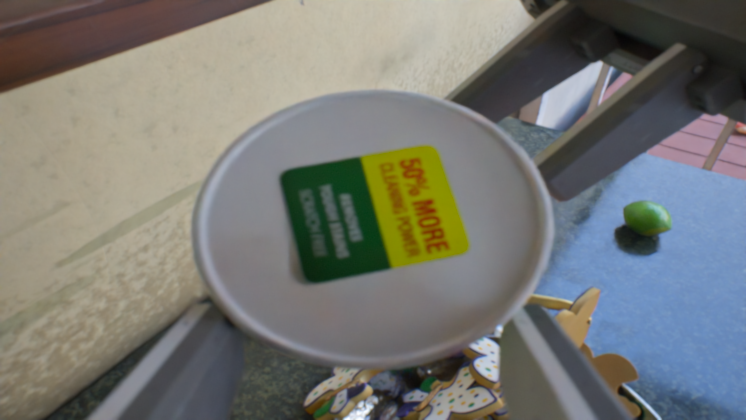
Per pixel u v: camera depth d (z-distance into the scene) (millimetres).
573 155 173
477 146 128
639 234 735
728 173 1437
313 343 114
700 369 577
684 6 169
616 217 761
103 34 175
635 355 586
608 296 648
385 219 122
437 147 128
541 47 204
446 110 130
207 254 118
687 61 171
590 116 176
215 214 121
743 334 614
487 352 519
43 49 162
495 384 479
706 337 609
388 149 127
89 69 409
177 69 470
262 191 123
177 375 92
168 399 86
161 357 98
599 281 666
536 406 99
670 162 871
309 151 126
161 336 585
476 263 121
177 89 479
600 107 176
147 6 182
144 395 86
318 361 111
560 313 488
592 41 204
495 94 208
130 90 443
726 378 571
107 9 172
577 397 88
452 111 130
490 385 479
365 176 125
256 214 121
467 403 474
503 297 119
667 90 173
